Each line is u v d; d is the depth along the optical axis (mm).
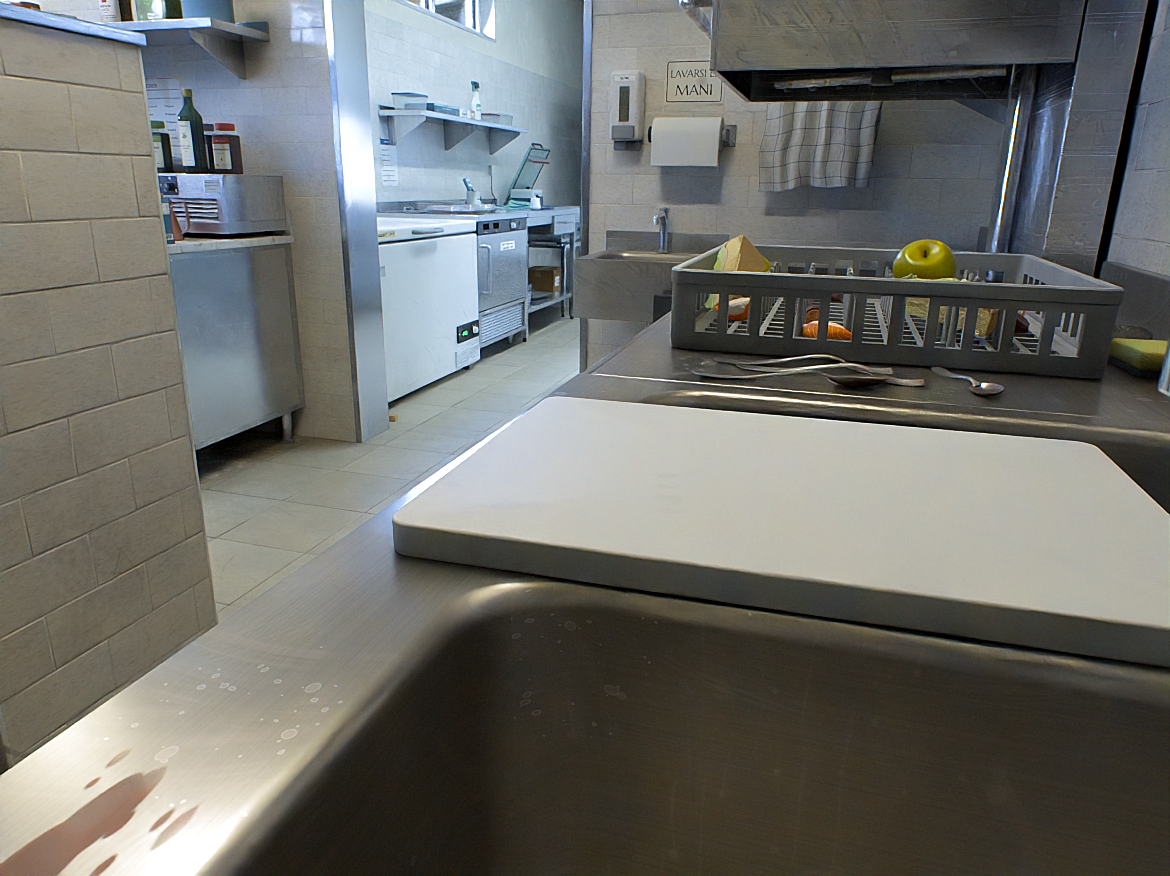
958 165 2513
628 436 594
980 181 2507
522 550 422
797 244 2718
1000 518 457
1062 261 1391
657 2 2637
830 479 514
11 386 1202
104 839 251
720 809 426
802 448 574
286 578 417
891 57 1381
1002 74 1522
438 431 3644
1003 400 794
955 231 2567
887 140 2552
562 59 7872
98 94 1291
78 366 1306
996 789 378
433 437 3558
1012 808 378
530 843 456
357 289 3310
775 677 396
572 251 6541
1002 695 365
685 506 467
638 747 431
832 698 390
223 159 3068
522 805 447
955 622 370
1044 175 1443
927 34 1356
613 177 2837
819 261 1396
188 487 1563
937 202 2559
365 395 3449
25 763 283
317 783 287
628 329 2975
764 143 2581
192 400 2837
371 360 3466
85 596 1363
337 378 3412
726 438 594
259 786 274
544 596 417
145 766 282
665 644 410
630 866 454
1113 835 367
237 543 2494
